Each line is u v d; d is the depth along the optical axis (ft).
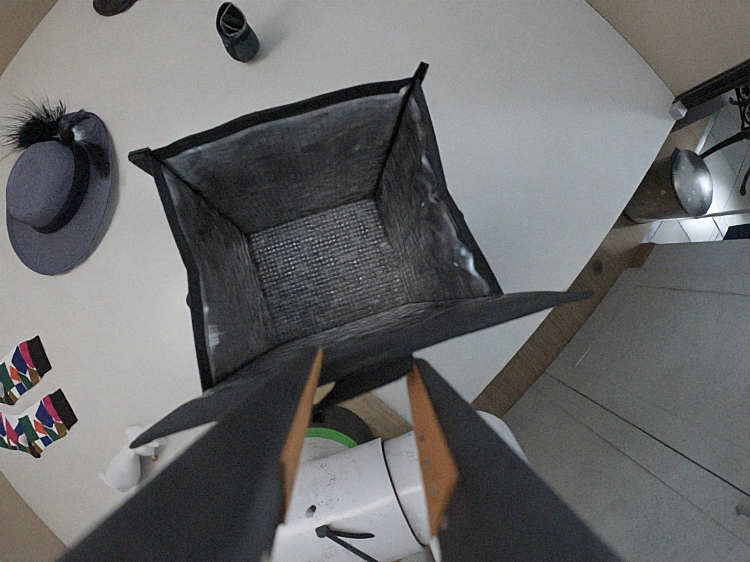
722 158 4.254
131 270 1.719
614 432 2.572
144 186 1.703
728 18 0.963
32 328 1.716
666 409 2.250
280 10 1.677
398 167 0.921
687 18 1.203
